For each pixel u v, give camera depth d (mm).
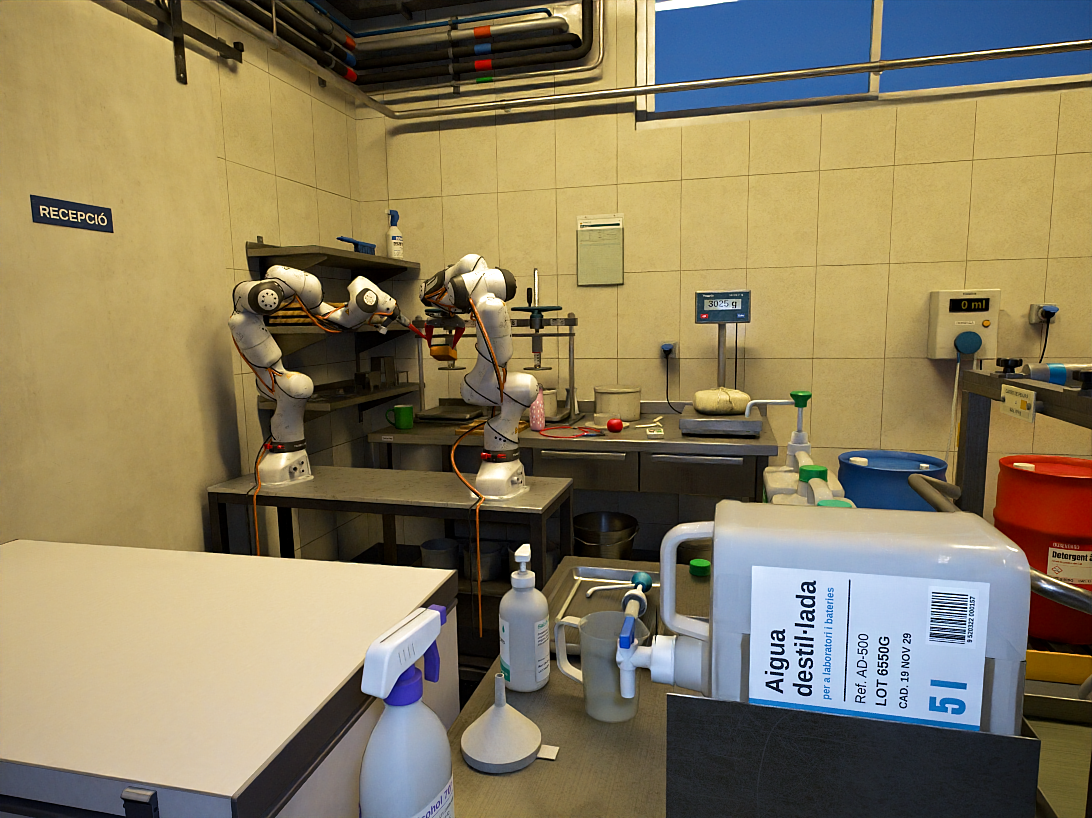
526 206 3202
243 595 1129
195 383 2304
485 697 949
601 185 3100
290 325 2723
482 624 2199
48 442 1805
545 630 962
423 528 3571
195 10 2345
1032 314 2703
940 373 2844
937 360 2840
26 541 1441
